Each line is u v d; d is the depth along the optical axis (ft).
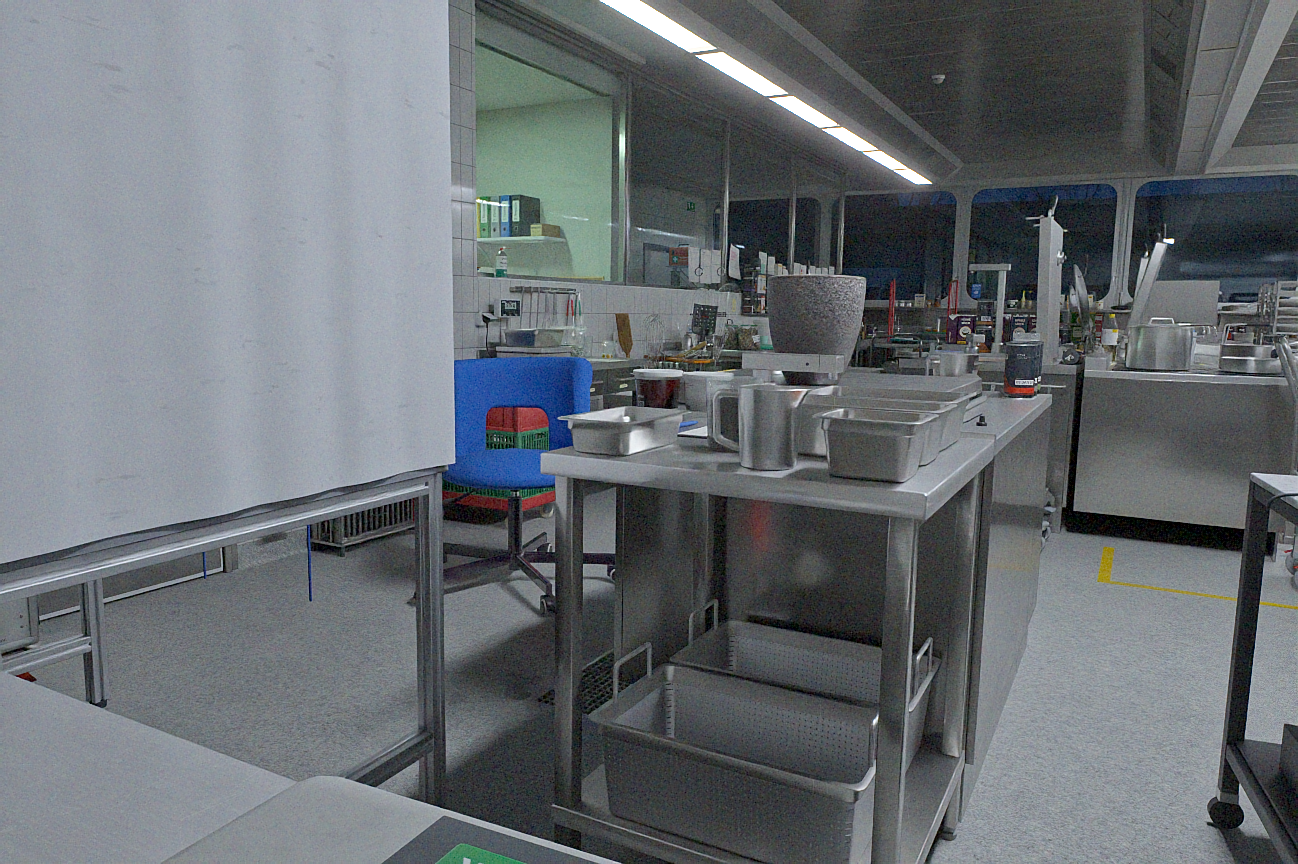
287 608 11.615
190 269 4.575
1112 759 7.976
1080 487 15.754
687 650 6.832
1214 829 6.906
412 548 14.593
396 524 15.142
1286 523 13.708
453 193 16.690
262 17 4.859
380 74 5.665
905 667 4.678
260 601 11.872
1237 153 37.721
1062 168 41.075
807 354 7.505
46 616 10.980
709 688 6.385
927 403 5.632
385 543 14.876
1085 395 15.559
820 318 7.991
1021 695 9.293
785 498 4.820
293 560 13.803
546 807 7.069
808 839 5.105
